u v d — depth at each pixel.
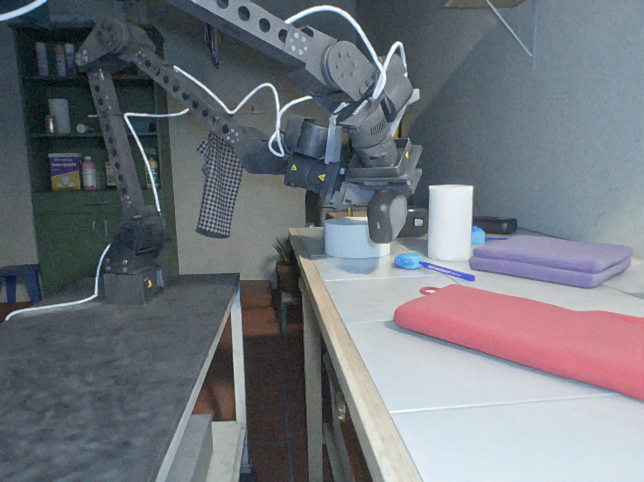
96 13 3.129
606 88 0.947
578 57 1.026
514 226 1.166
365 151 0.669
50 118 2.974
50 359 0.733
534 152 1.206
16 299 3.370
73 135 2.947
